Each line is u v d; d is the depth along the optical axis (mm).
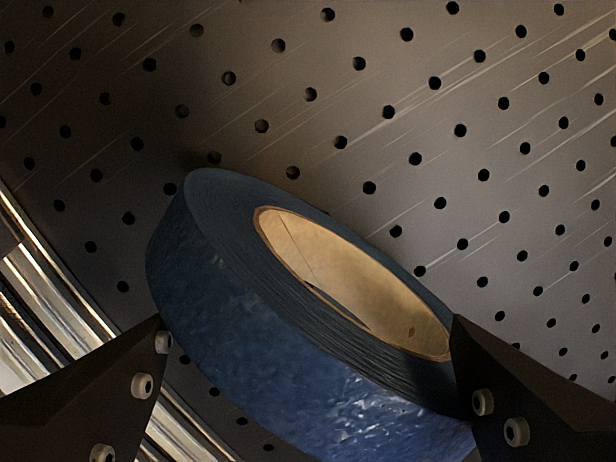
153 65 201
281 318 95
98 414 85
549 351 252
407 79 200
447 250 227
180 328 107
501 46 198
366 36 193
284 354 96
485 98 205
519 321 243
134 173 204
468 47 197
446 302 236
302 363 95
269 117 201
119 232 212
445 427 101
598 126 212
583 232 230
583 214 227
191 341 105
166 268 116
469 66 200
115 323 226
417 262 227
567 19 195
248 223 135
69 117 194
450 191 217
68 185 203
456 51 197
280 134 204
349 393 95
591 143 215
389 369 104
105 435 87
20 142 195
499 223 224
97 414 85
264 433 254
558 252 232
